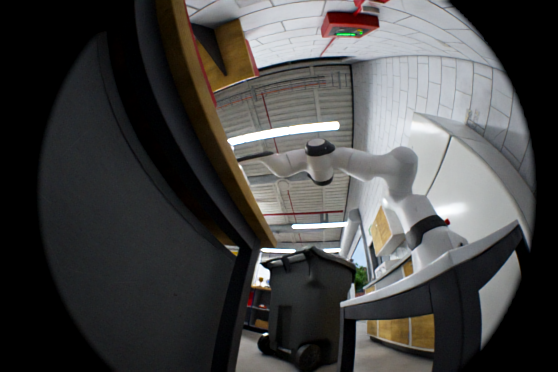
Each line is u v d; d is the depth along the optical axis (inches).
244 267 11.67
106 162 3.08
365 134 120.92
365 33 15.83
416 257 8.93
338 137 168.15
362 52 45.09
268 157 24.09
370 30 13.60
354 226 167.53
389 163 14.37
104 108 2.26
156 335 3.27
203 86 5.55
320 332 29.94
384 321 36.85
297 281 44.58
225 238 16.07
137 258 4.35
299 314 35.40
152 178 5.96
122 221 3.93
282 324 39.61
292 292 43.17
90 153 2.11
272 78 127.00
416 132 25.51
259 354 31.30
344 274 49.99
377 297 6.29
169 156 6.16
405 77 40.83
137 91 3.38
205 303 8.23
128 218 4.30
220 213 9.23
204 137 7.07
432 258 7.11
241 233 11.34
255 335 60.46
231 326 7.76
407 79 40.11
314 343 30.10
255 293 92.39
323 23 16.08
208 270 9.62
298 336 30.04
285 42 29.61
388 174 14.88
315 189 236.28
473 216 10.17
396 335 24.67
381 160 15.74
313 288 39.62
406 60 33.61
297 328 32.26
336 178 213.94
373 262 116.43
